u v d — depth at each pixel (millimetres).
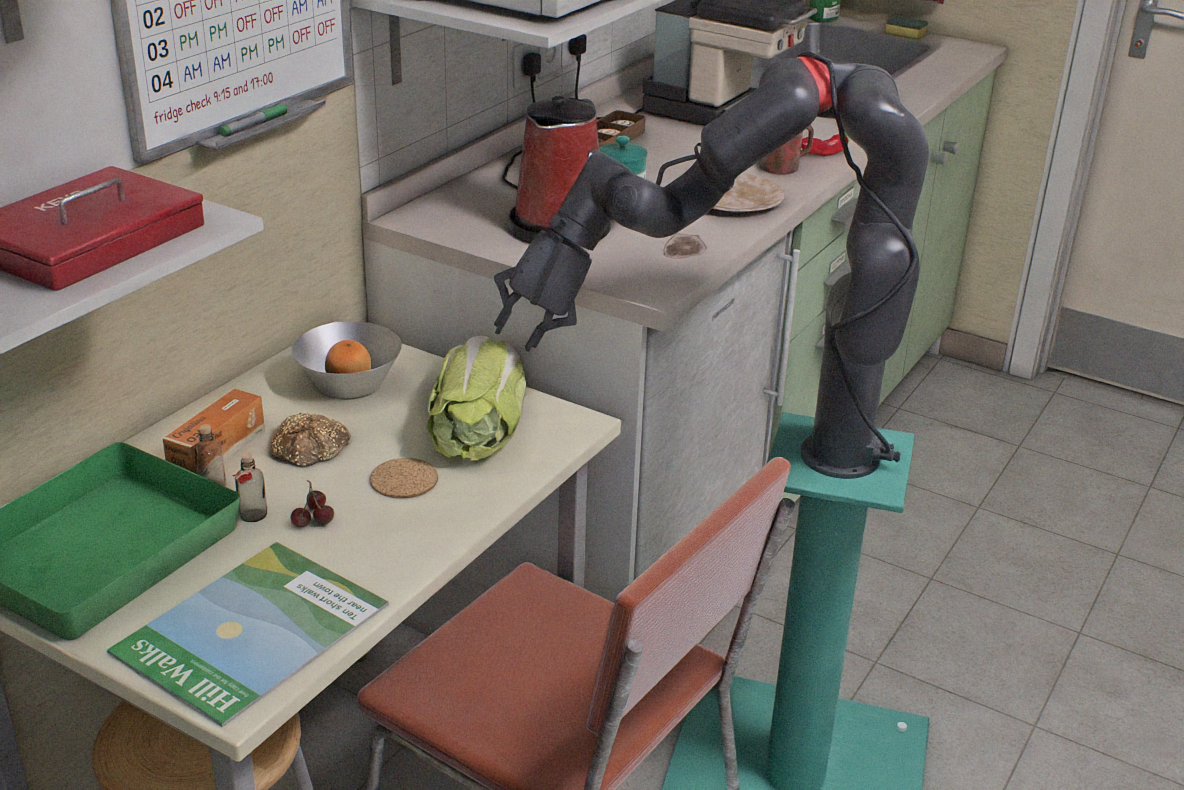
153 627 1743
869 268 1911
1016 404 3760
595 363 2315
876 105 1852
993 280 3822
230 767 1659
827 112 2003
